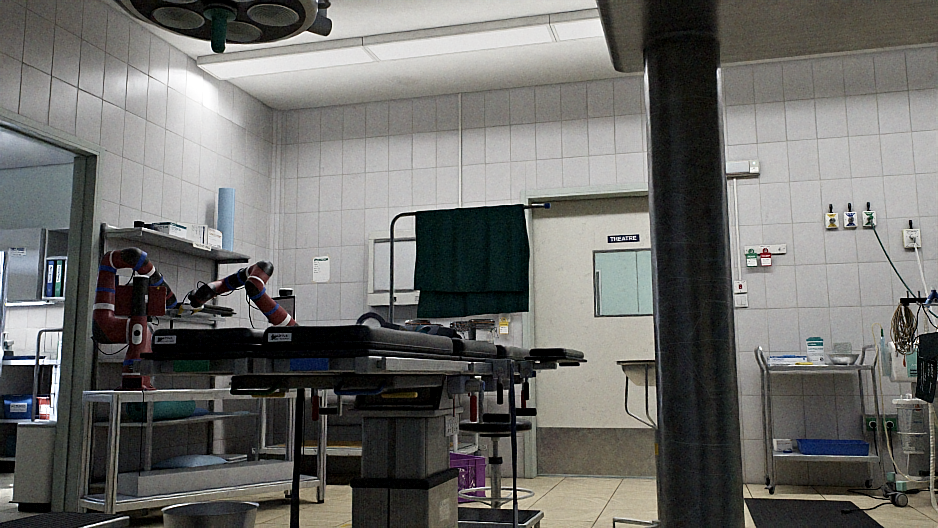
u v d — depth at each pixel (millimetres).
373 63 5892
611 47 277
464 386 2167
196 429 5628
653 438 5934
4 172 7602
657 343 259
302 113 6872
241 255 5768
